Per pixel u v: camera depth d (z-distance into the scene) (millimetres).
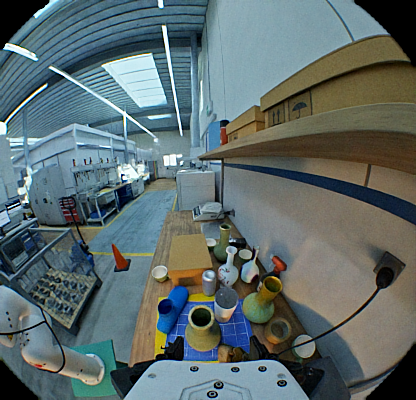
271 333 289
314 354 169
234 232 1087
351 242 202
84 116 4173
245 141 233
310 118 83
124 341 669
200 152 2361
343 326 142
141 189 6015
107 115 5032
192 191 1665
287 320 346
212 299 511
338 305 191
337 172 243
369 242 148
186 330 311
